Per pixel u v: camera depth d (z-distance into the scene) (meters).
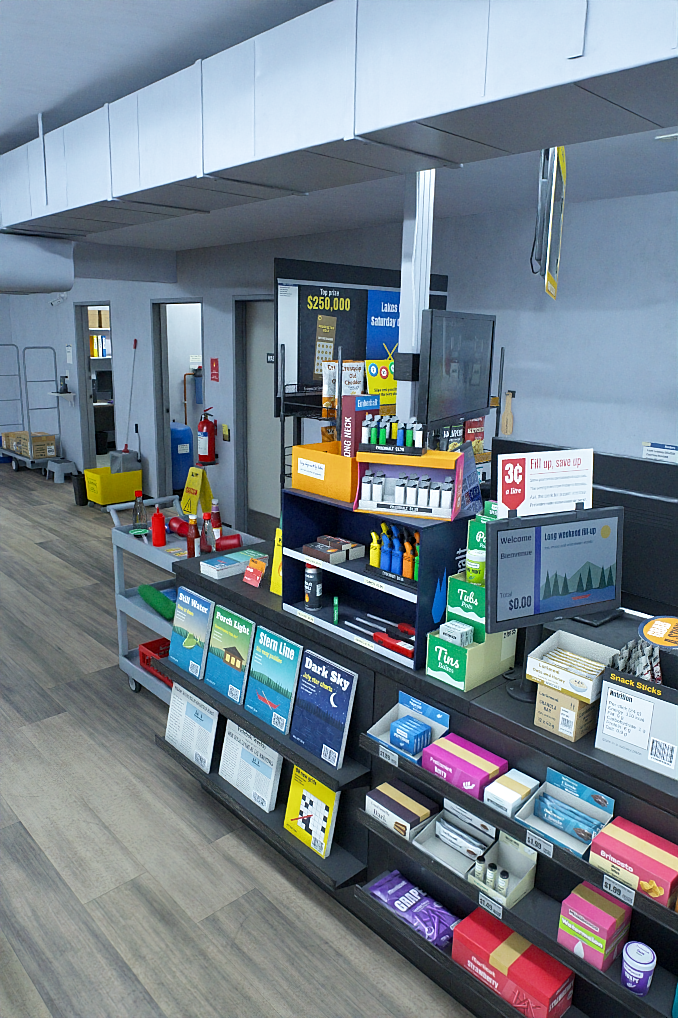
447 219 4.223
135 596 3.604
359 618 2.101
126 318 7.228
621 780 1.430
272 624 2.256
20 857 2.475
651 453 3.543
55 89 2.047
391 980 2.034
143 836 2.597
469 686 1.743
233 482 6.257
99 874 2.409
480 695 1.723
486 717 1.662
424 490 1.844
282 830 2.233
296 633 2.176
